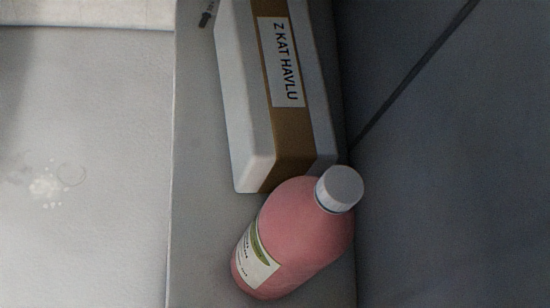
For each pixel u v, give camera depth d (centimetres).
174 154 59.9
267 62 52.3
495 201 33.6
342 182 35.4
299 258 41.2
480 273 35.1
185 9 64.5
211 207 58.5
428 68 42.3
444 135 40.0
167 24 223.0
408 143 46.0
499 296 32.9
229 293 56.4
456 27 38.0
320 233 39.0
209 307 56.1
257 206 58.5
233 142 57.2
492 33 33.6
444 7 39.6
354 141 58.5
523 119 30.8
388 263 49.5
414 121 44.9
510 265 31.9
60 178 211.2
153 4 211.2
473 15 35.8
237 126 54.9
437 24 40.7
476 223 35.7
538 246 29.4
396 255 48.0
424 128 43.1
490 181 34.2
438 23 40.6
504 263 32.5
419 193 44.0
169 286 56.6
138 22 223.0
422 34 43.2
